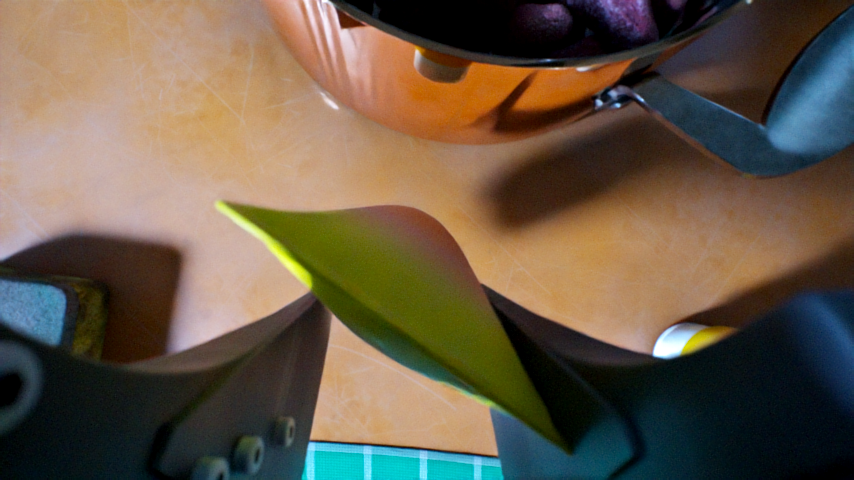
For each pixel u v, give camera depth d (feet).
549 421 0.250
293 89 0.770
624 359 0.213
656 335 0.832
